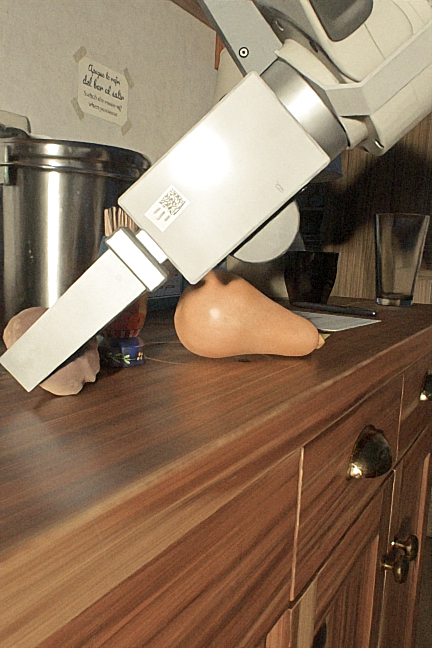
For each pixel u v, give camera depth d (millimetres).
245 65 289
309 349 459
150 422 280
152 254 286
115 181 471
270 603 402
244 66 289
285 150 272
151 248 285
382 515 704
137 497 206
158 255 286
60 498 193
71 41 791
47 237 456
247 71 290
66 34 782
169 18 975
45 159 446
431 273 1880
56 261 459
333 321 711
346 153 2010
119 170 472
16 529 171
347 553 575
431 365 910
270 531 387
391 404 680
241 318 411
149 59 941
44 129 767
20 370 303
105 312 292
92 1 817
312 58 271
